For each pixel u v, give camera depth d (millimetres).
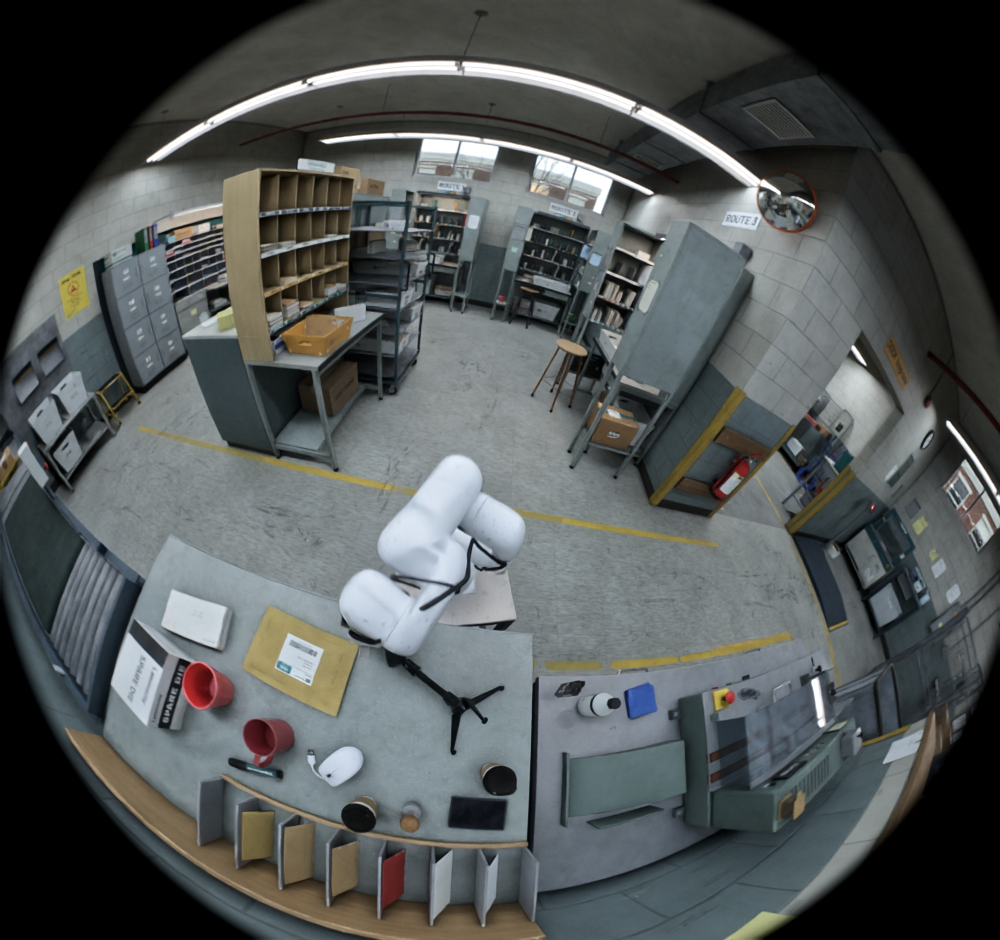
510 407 2803
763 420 1620
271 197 670
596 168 2353
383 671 547
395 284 1793
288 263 1052
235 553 1232
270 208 712
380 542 356
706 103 546
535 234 3965
